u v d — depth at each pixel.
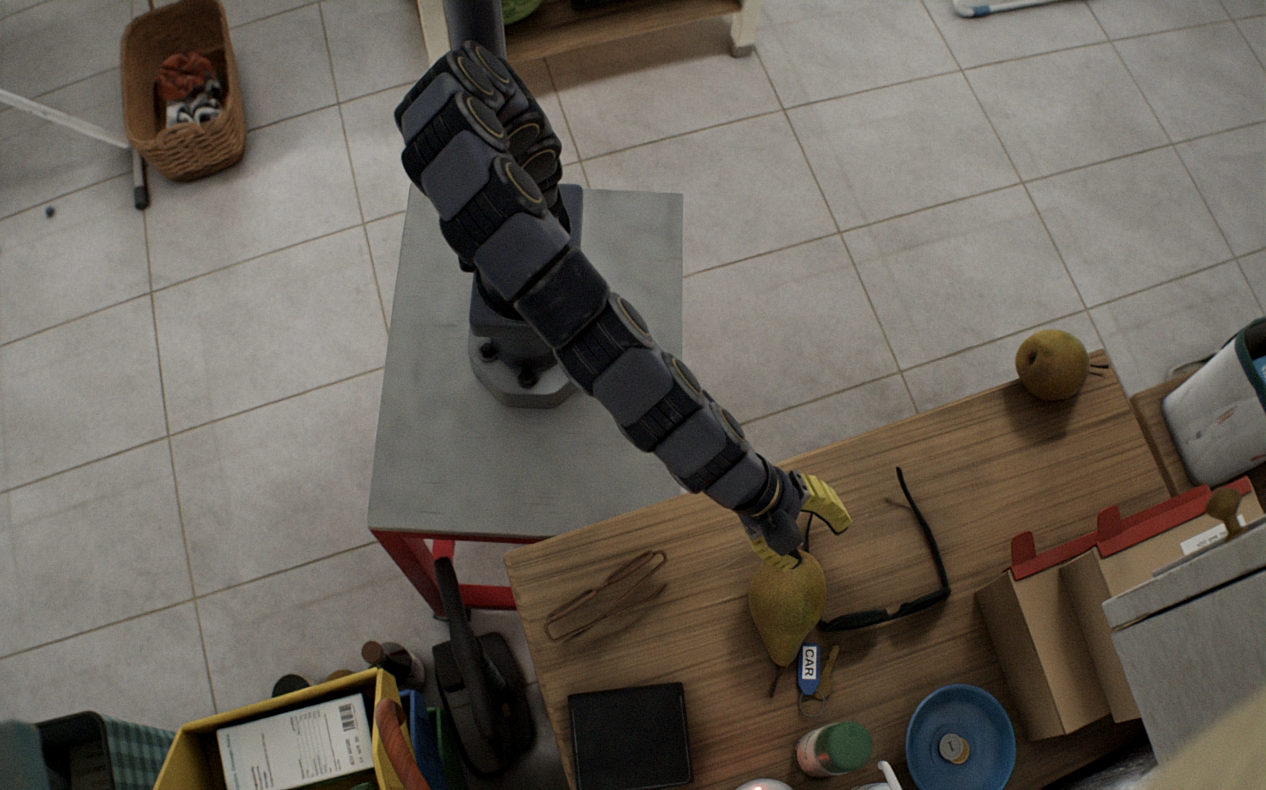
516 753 1.712
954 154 2.223
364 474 1.879
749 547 0.988
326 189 2.100
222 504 1.840
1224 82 2.388
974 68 2.327
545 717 1.738
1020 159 2.233
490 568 1.829
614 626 0.953
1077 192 2.211
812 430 1.960
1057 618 0.885
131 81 2.002
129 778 1.117
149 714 1.688
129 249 2.026
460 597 1.258
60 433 1.868
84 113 2.153
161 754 1.243
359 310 2.001
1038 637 0.877
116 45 2.230
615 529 0.988
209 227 2.054
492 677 1.449
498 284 0.621
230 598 1.776
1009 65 2.337
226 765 1.142
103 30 2.247
